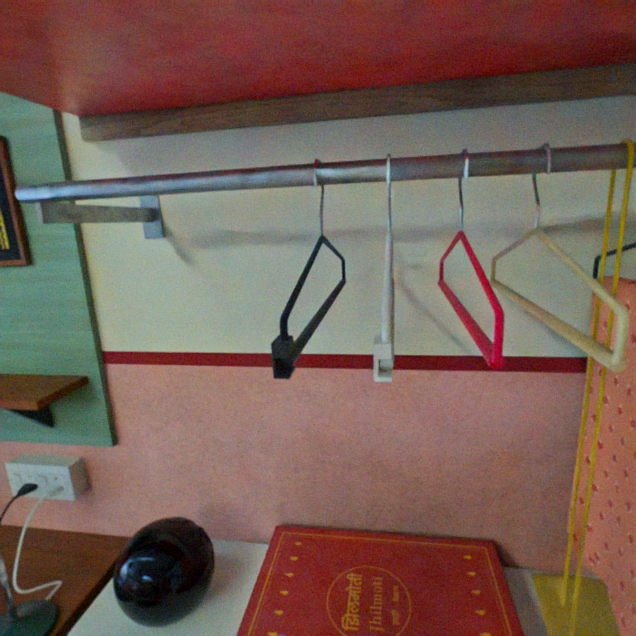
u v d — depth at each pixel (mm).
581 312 698
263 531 922
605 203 653
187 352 845
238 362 831
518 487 794
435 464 812
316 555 798
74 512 1005
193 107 706
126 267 822
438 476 817
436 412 785
